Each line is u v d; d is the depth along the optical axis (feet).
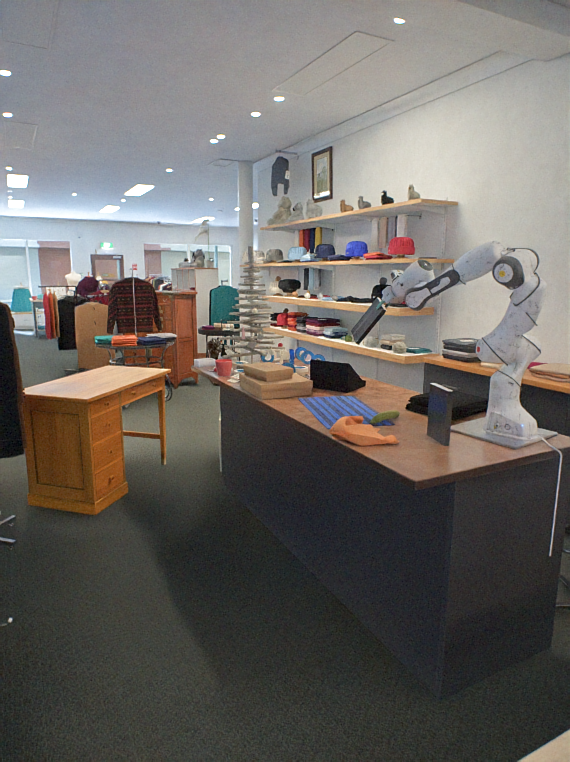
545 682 6.475
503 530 6.174
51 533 10.132
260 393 8.633
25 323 46.843
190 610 7.833
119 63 12.527
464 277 6.534
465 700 6.197
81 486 10.929
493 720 5.920
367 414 7.687
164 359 22.944
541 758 2.780
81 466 10.830
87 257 50.157
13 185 29.975
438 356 13.225
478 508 5.894
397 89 14.220
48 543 9.757
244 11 10.020
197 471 13.333
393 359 14.483
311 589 8.365
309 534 8.791
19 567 8.959
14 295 46.586
